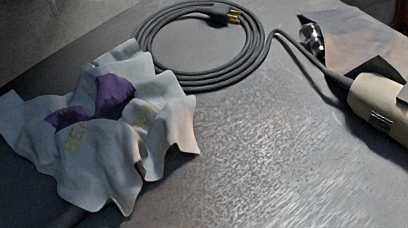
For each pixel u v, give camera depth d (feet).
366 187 1.568
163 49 2.180
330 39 2.049
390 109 1.579
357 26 2.149
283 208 1.555
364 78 1.675
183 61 2.107
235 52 2.113
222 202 1.598
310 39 2.003
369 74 1.684
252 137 1.776
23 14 2.114
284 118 1.820
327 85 1.919
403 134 1.568
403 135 1.571
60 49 2.276
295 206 1.554
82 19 2.396
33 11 2.147
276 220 1.527
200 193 1.629
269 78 1.979
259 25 2.195
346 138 1.723
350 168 1.630
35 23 2.196
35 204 1.660
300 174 1.640
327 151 1.693
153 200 1.628
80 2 2.323
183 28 2.273
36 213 1.633
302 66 2.010
